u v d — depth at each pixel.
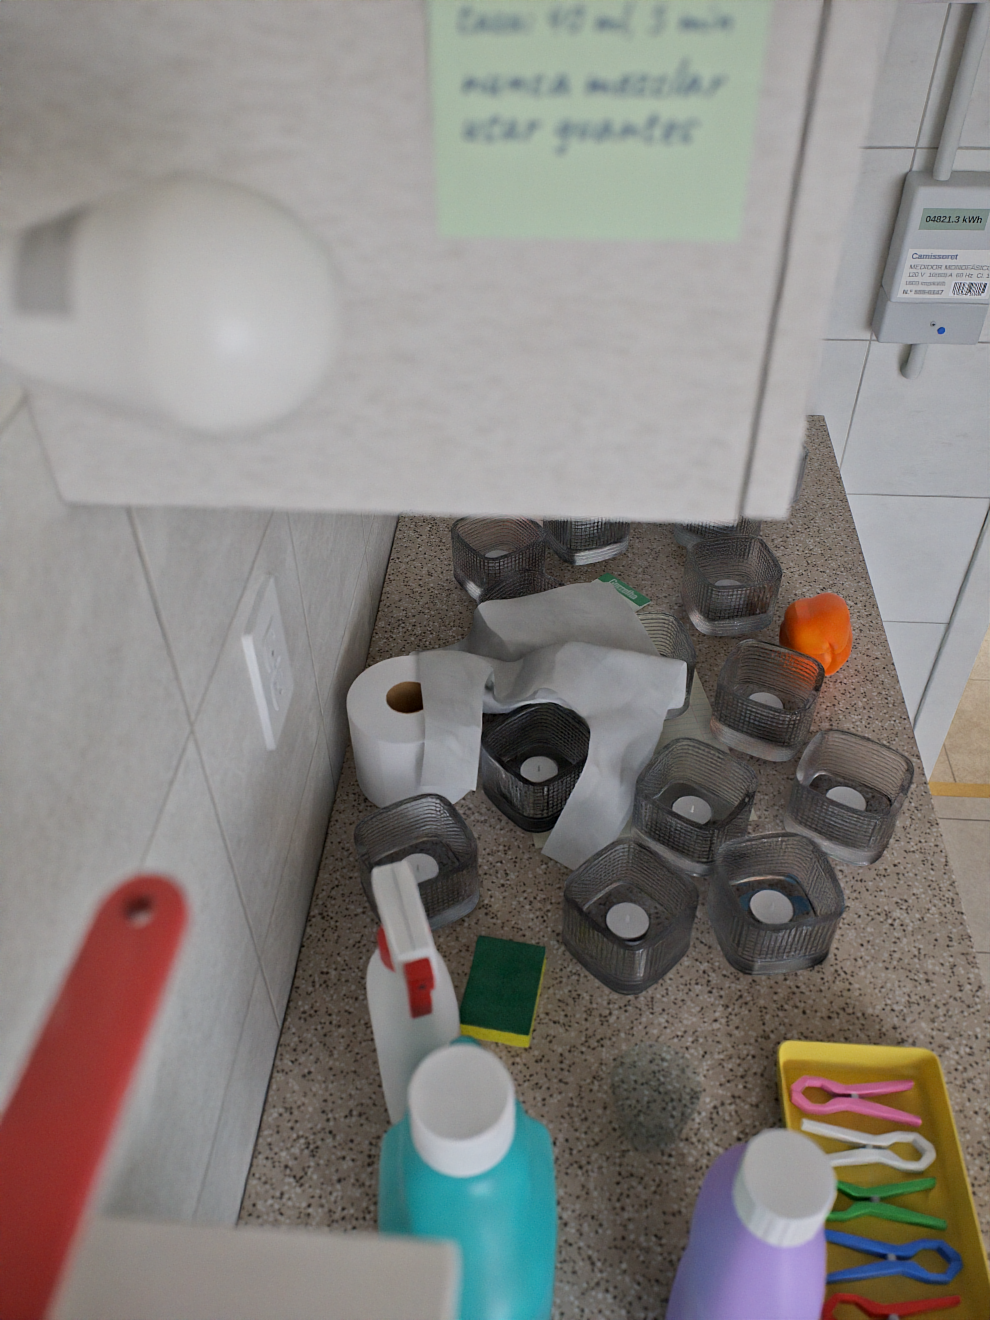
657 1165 0.799
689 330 0.390
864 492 1.667
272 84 0.345
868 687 1.154
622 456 0.427
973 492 1.652
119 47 0.341
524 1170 0.579
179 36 0.338
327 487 0.448
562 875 0.986
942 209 1.320
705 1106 0.830
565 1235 0.765
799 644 1.129
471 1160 0.546
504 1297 0.559
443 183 0.361
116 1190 0.555
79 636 0.488
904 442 1.604
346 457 0.437
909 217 1.333
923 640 1.855
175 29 0.337
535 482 0.439
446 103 0.344
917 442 1.602
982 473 1.629
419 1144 0.556
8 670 0.426
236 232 0.232
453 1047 0.569
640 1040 0.870
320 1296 0.286
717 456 0.424
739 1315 0.552
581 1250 0.758
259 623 0.757
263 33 0.336
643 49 0.329
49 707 0.462
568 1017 0.885
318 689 0.975
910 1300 0.728
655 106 0.340
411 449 0.432
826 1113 0.819
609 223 0.365
